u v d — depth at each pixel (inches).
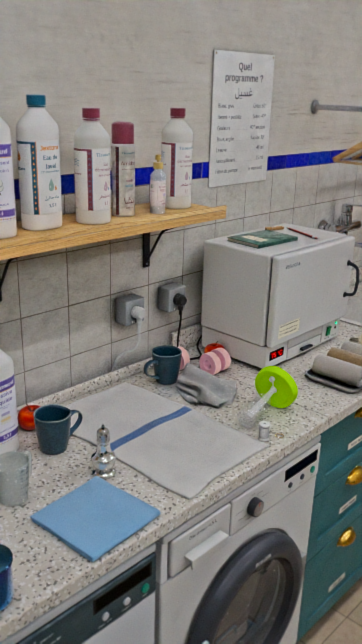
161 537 51.59
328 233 83.83
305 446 65.43
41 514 49.78
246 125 81.27
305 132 91.42
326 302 81.57
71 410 60.13
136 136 68.81
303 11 83.90
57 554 46.32
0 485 54.06
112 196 63.81
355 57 95.78
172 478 55.39
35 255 63.31
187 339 83.17
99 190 58.98
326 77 91.65
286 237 78.65
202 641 57.58
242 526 60.03
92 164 57.96
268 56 80.87
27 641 42.79
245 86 79.19
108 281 71.34
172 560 52.99
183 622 57.11
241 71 77.94
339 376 73.44
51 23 58.02
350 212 100.26
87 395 70.17
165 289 76.54
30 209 55.93
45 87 59.29
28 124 53.55
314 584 78.73
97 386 71.57
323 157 96.51
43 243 53.17
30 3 56.05
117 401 68.70
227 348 79.92
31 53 57.36
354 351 78.61
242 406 68.72
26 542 47.44
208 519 55.40
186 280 80.96
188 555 53.99
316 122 92.78
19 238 53.91
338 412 68.11
